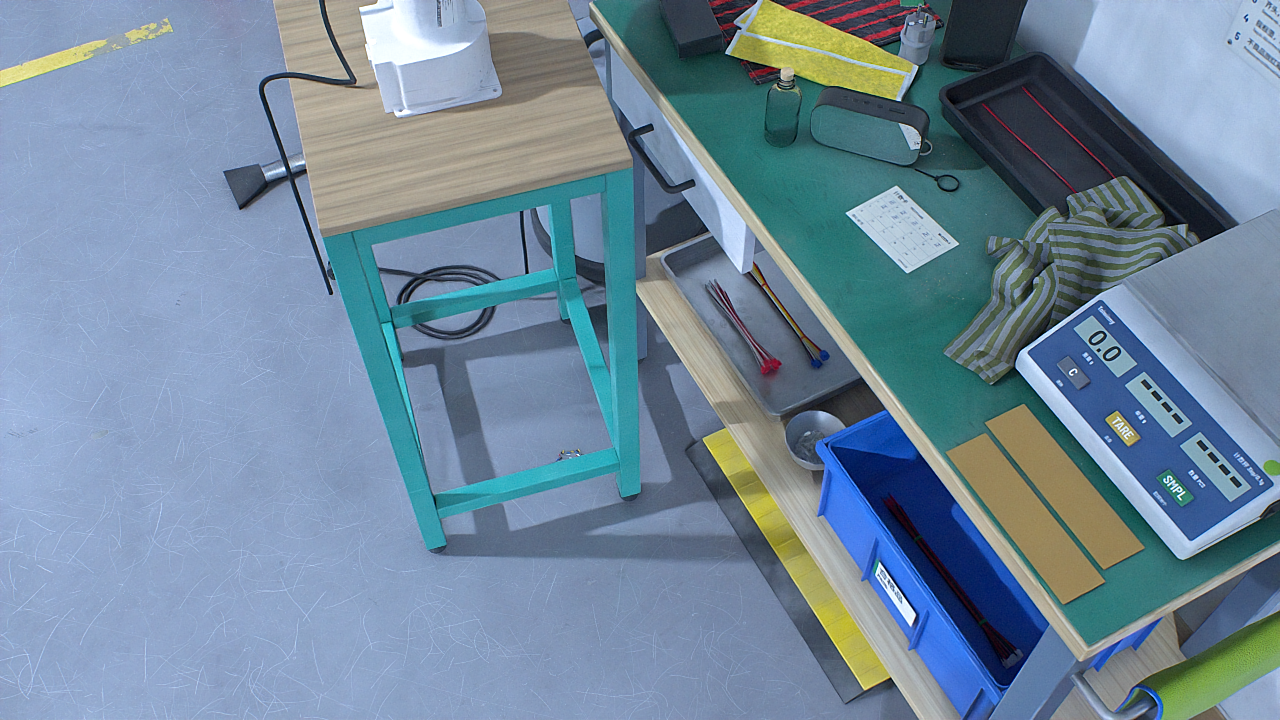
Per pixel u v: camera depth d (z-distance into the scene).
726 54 1.539
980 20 1.461
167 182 2.500
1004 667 1.636
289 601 1.970
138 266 2.374
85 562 2.015
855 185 1.409
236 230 2.423
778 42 1.536
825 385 1.899
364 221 1.368
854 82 1.494
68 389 2.212
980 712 1.533
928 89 1.497
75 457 2.130
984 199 1.394
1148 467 1.141
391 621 1.948
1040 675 1.221
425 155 1.420
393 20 1.440
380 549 2.020
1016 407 1.231
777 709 1.857
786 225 1.376
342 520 2.052
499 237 2.402
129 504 2.075
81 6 2.821
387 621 1.948
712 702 1.865
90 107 2.629
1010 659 1.620
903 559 1.546
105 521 2.057
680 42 1.516
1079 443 1.208
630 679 1.887
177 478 2.103
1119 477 1.157
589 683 1.885
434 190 1.388
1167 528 1.120
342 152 1.425
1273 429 1.093
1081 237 1.274
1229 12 1.257
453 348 2.251
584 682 1.886
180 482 2.098
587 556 2.007
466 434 2.145
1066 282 1.250
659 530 2.032
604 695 1.873
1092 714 1.602
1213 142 1.346
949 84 1.451
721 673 1.891
